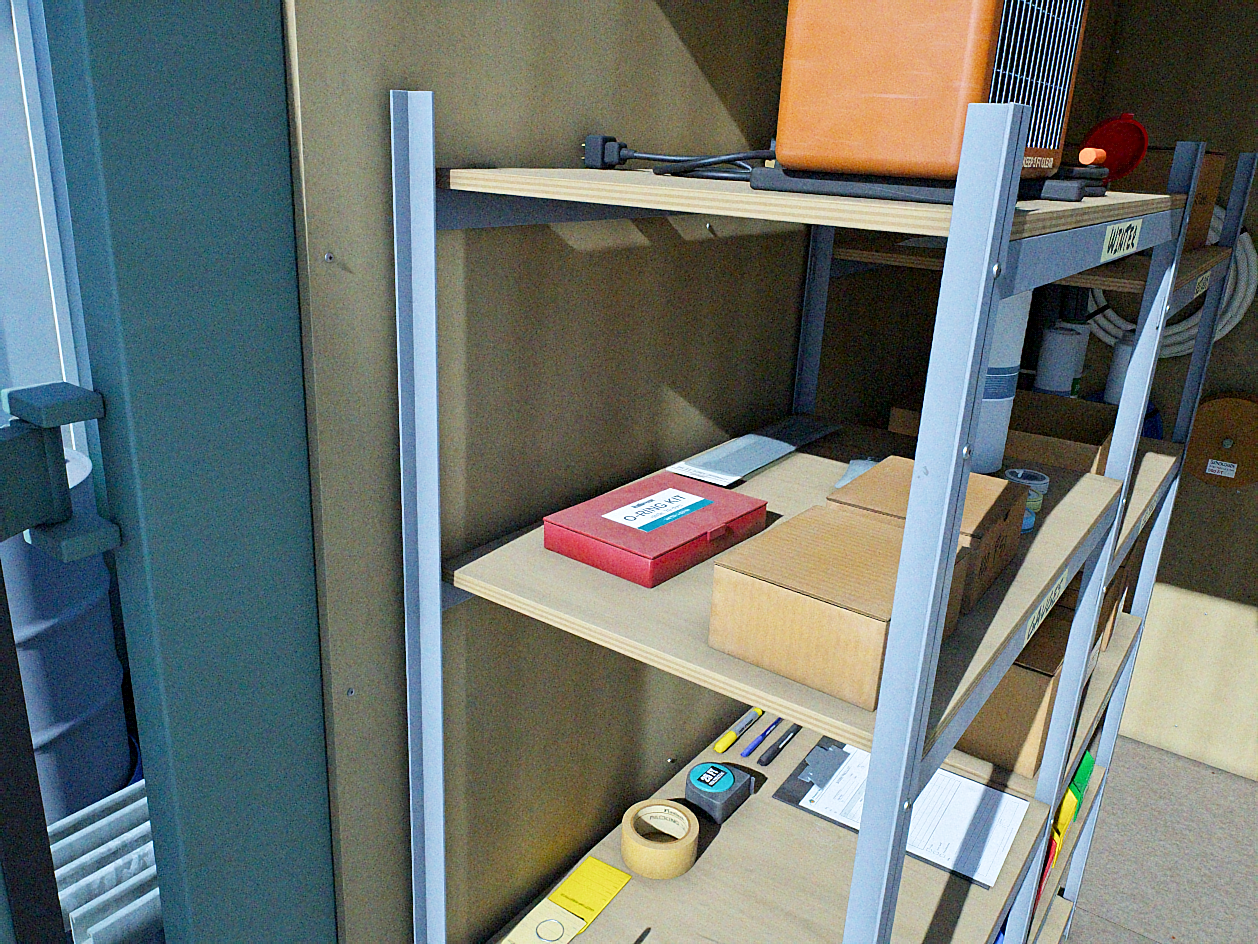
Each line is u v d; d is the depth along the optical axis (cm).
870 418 187.9
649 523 98.7
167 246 68.6
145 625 75.2
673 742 149.6
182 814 80.5
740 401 142.2
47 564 218.6
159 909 93.3
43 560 217.6
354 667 91.0
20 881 68.8
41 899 70.5
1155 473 177.4
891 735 67.5
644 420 122.2
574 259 103.8
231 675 81.3
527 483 105.9
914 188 65.7
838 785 148.7
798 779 149.8
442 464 94.5
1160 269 122.5
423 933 107.1
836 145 66.3
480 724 108.8
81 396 69.4
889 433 146.8
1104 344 299.0
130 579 74.9
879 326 180.8
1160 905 250.3
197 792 81.2
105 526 73.2
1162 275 122.6
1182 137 274.8
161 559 73.7
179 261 69.6
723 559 79.8
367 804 96.7
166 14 65.0
